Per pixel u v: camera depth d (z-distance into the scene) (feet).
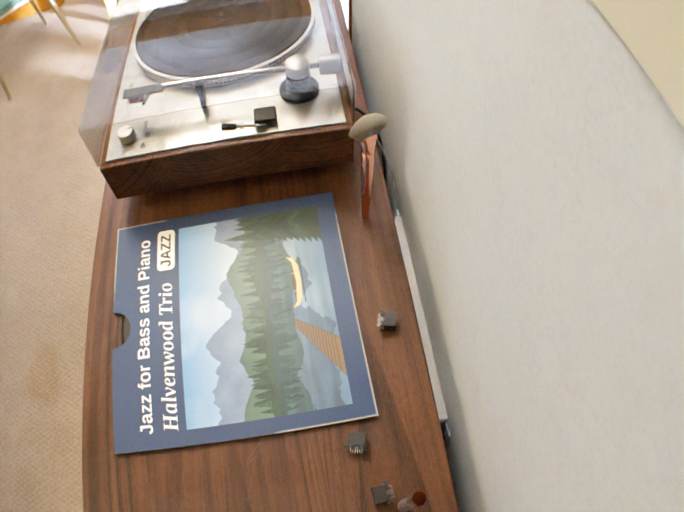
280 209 2.240
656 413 0.694
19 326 4.389
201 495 1.650
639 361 0.738
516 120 1.097
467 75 1.364
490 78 1.203
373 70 2.943
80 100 6.016
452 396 2.063
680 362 0.631
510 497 1.431
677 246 0.618
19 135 5.713
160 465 1.694
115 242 2.161
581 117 0.820
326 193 2.289
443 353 2.139
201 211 2.254
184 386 1.828
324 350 1.922
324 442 1.769
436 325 2.209
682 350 0.625
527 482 1.282
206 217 2.210
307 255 2.126
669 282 0.645
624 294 0.768
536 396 1.184
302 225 2.200
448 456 2.263
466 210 1.574
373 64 2.911
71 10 7.258
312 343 1.934
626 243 0.745
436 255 2.048
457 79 1.456
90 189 5.250
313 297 2.031
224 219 2.207
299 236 2.172
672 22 0.525
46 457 3.781
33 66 6.474
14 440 3.822
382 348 1.956
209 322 1.962
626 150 0.706
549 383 1.101
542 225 1.051
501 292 1.358
